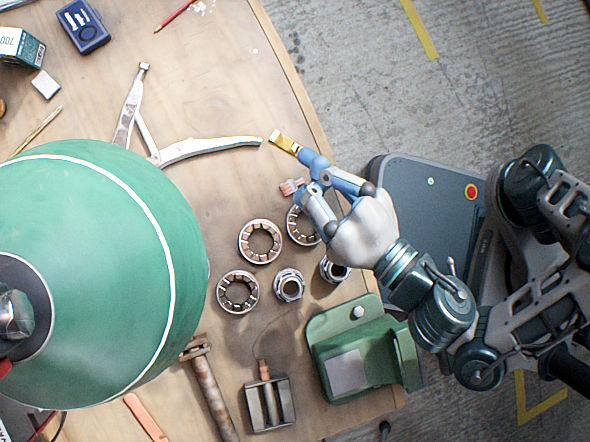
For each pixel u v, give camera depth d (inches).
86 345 8.37
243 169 29.53
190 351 30.88
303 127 28.15
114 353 8.78
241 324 30.84
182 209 10.38
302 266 29.35
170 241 9.26
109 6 30.14
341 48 56.85
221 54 28.81
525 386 54.22
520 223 23.00
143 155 31.03
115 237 8.58
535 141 49.63
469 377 17.44
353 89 57.33
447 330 17.56
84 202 8.67
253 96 28.70
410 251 19.36
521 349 15.24
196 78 29.46
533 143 49.80
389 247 19.76
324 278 28.58
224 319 31.09
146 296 8.79
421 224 48.68
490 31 49.22
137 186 9.38
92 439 34.66
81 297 8.07
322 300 29.26
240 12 28.04
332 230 20.61
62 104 31.92
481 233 28.68
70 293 7.97
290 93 28.05
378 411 29.00
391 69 55.28
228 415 30.96
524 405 54.43
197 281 10.29
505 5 47.38
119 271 8.48
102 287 8.29
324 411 30.05
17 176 9.14
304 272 29.36
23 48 28.65
